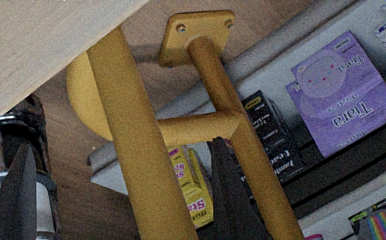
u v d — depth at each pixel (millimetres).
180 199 708
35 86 336
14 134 1726
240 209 120
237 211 120
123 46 912
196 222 1826
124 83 849
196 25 1605
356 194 1412
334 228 1566
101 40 923
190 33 1629
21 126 1730
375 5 1499
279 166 1664
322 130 1593
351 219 1499
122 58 887
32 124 1768
